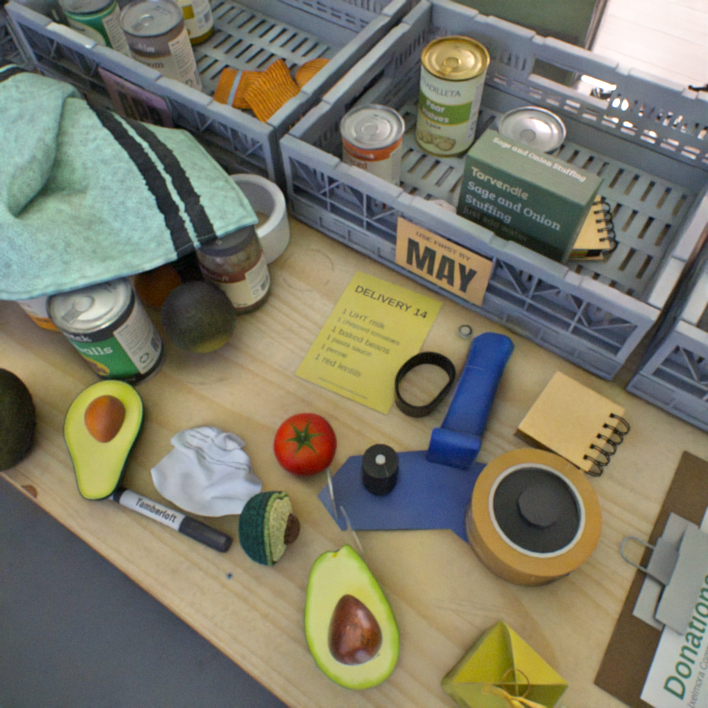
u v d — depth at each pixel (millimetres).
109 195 616
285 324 673
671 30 2266
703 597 528
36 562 1396
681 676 500
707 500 569
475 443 539
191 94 677
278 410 623
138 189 615
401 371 616
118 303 561
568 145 779
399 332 664
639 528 560
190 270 711
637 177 761
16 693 1272
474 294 639
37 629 1329
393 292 689
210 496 576
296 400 628
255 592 540
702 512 563
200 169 641
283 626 526
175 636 1316
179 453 602
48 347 664
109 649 1307
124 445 571
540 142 701
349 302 684
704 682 498
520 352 650
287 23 910
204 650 1301
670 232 709
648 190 756
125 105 764
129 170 625
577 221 544
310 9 866
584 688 500
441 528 560
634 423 609
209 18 873
